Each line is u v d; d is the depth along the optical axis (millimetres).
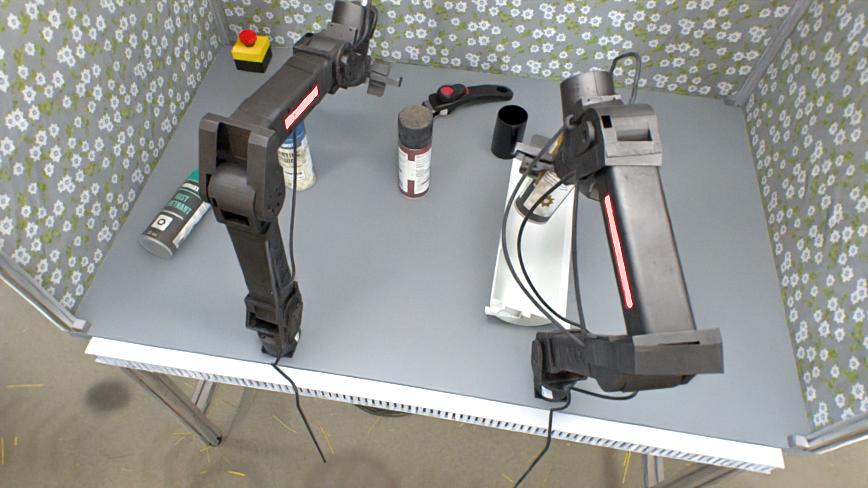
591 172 617
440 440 1692
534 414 932
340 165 1218
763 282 1073
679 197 1182
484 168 1220
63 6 884
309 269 1073
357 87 1353
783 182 1109
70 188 959
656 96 1349
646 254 563
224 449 1675
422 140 1030
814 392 925
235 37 1416
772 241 1117
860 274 862
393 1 1272
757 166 1220
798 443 892
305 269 1073
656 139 593
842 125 958
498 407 937
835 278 915
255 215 689
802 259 1010
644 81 1339
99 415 1719
